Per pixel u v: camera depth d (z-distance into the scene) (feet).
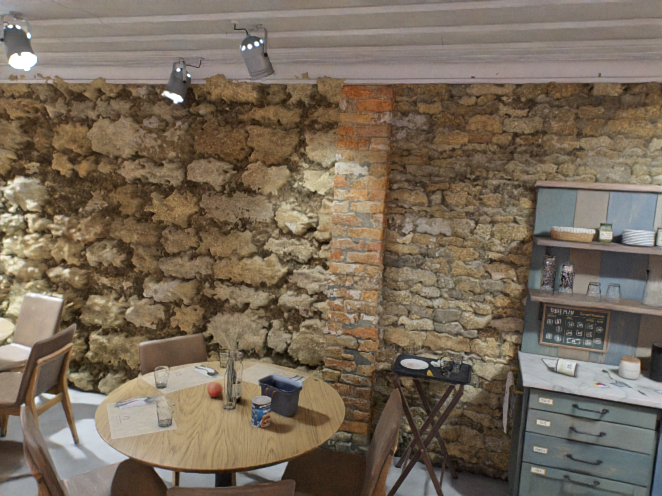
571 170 10.005
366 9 7.836
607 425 8.642
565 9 7.284
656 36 8.505
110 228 13.483
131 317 13.504
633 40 8.679
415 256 11.079
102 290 13.918
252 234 12.334
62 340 10.767
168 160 12.807
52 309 13.266
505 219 10.429
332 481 8.069
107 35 10.406
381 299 11.303
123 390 8.677
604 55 9.275
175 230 12.966
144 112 12.682
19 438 11.658
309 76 11.336
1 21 9.089
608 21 7.821
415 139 10.773
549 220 10.024
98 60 12.348
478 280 10.754
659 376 9.133
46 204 14.100
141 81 12.600
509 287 10.539
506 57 9.756
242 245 12.260
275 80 11.571
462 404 11.154
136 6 8.486
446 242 10.872
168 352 10.531
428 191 10.941
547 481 9.053
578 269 9.957
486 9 7.446
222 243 12.491
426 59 10.252
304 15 8.186
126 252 13.442
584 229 9.653
